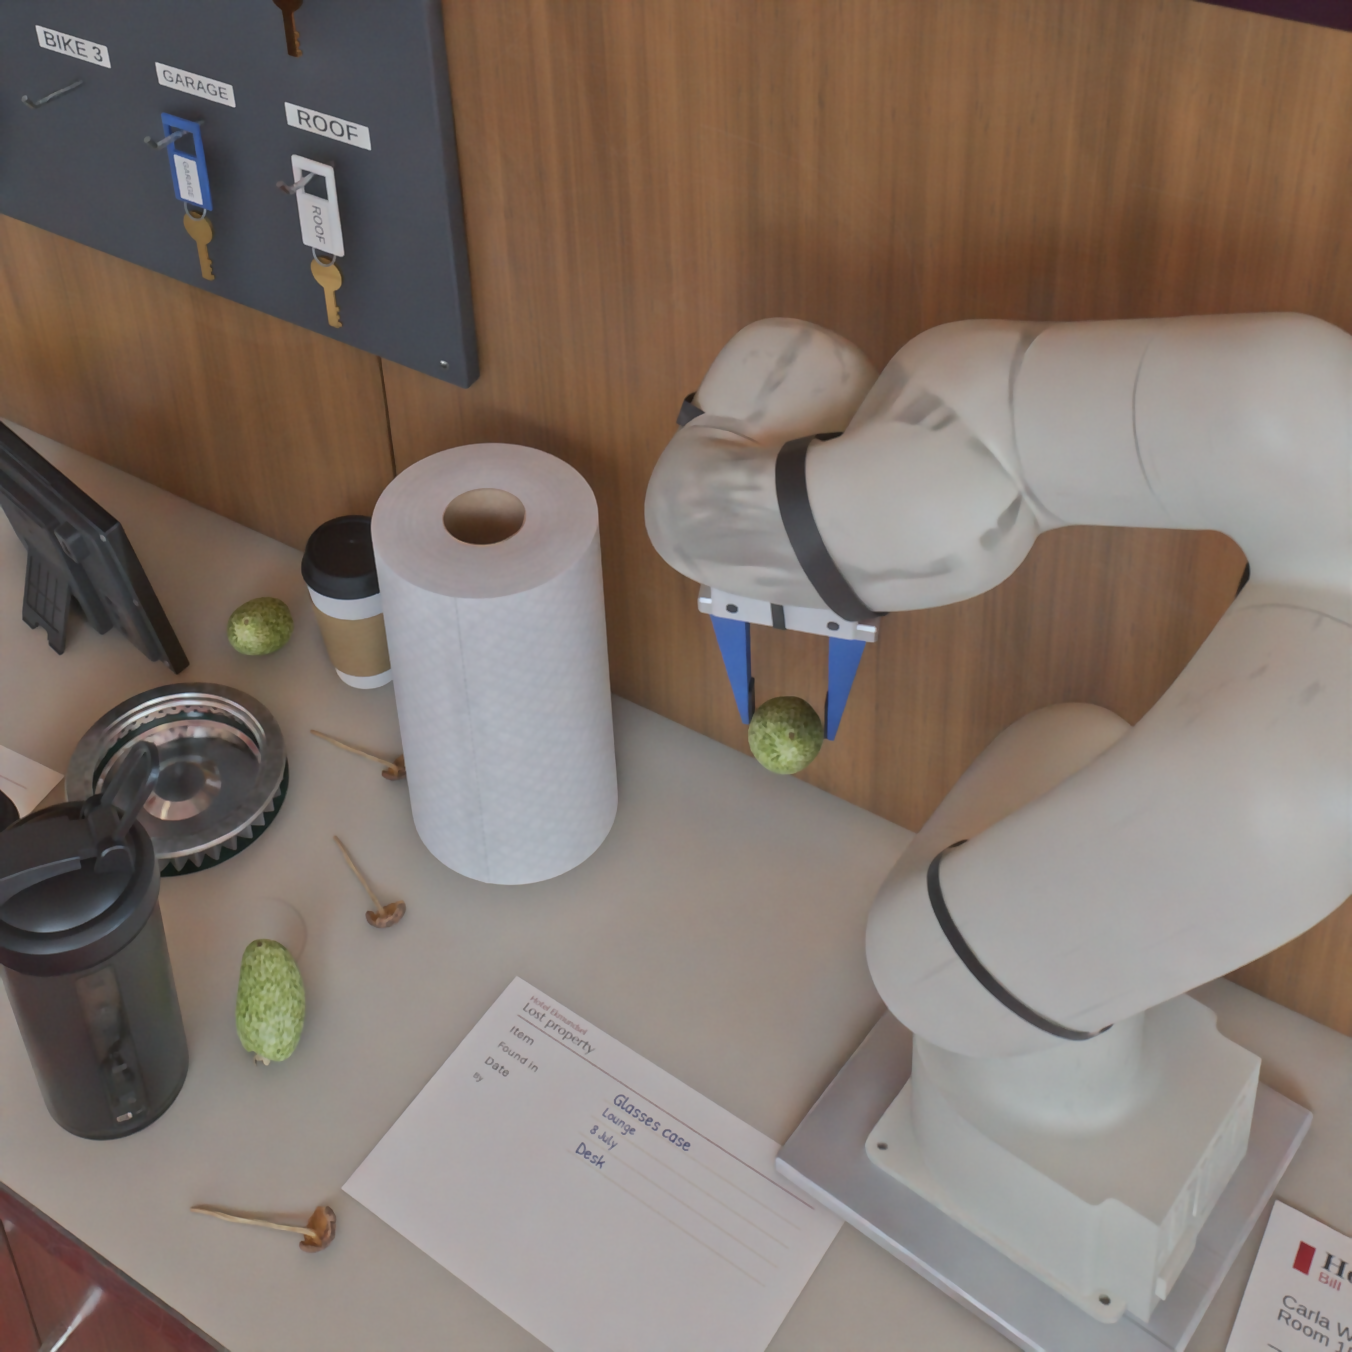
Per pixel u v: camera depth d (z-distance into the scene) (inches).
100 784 52.20
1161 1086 39.73
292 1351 40.59
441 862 49.37
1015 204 38.23
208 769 52.12
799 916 47.30
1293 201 34.96
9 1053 46.38
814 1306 40.37
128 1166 43.94
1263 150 34.81
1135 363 30.62
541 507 45.87
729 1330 40.12
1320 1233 40.71
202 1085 45.27
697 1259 41.25
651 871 48.63
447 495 46.48
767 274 42.71
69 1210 43.31
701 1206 42.09
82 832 41.84
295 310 51.81
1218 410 29.37
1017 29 36.37
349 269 49.72
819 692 48.29
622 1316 40.52
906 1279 40.64
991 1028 32.63
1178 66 34.94
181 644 55.98
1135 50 35.25
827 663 47.62
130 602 53.48
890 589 32.54
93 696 54.75
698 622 49.62
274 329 53.85
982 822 35.01
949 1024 33.27
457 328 48.45
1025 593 42.94
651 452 47.57
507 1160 43.22
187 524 59.86
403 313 49.34
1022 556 32.38
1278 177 34.90
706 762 51.08
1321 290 35.49
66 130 53.75
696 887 48.17
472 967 46.98
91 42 51.24
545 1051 45.12
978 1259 40.37
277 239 50.80
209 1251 42.31
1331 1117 42.60
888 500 31.90
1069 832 29.66
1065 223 37.80
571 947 47.17
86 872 41.42
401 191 47.17
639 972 46.49
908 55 37.97
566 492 46.20
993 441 31.98
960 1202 40.88
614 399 47.41
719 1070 44.43
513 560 44.59
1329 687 28.20
